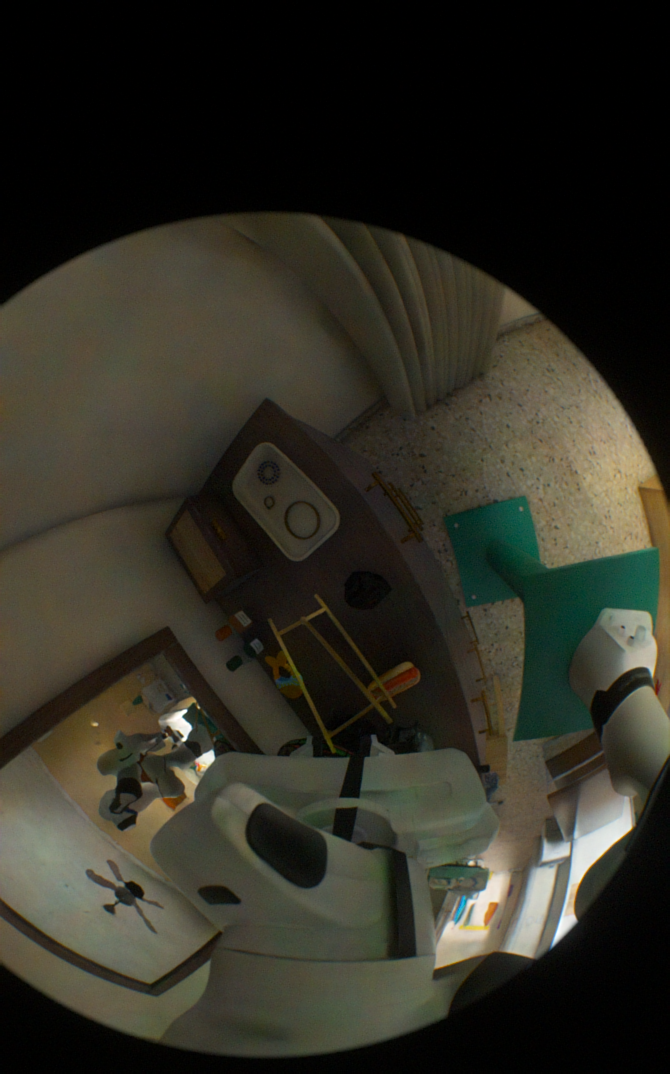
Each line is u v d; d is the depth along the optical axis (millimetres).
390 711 466
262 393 431
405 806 99
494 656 898
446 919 716
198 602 622
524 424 309
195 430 461
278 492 379
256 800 64
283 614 521
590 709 103
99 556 485
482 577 798
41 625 359
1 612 298
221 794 60
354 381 479
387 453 808
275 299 135
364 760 151
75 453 292
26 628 334
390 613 375
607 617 91
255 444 355
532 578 186
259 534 456
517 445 397
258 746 579
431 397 475
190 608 601
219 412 439
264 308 156
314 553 409
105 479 422
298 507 374
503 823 1105
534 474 409
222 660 608
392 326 160
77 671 387
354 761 149
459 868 519
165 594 570
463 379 336
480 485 623
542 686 214
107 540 508
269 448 335
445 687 363
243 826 53
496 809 1138
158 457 478
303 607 480
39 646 346
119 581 503
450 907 769
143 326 118
